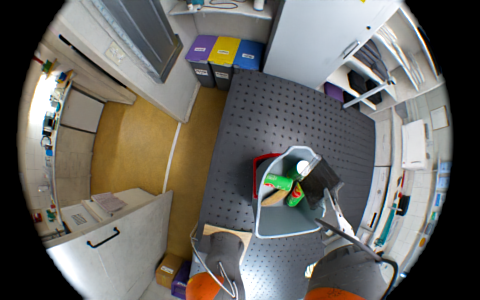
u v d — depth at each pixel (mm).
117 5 167
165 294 662
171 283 789
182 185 1389
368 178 675
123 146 1437
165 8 472
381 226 446
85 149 1211
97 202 589
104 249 304
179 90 1111
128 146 1439
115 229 443
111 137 1452
